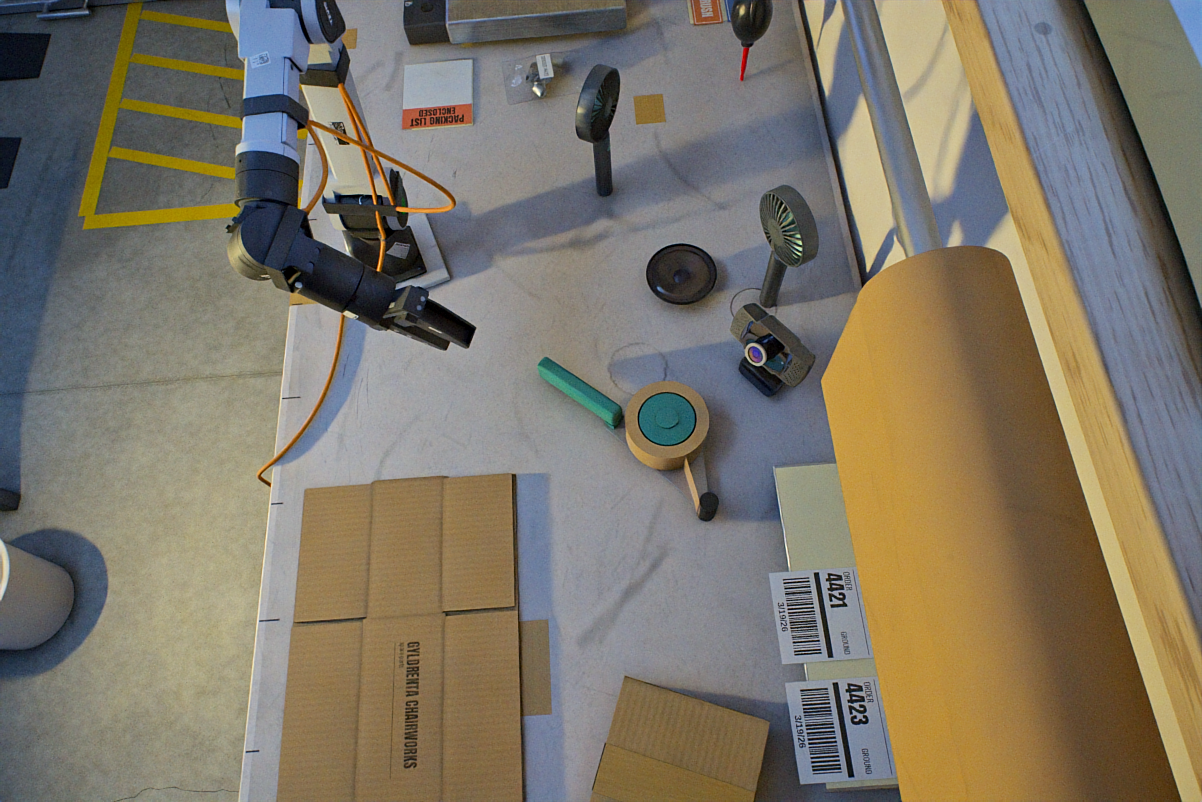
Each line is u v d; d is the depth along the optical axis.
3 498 1.968
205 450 2.053
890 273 0.507
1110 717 0.384
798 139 1.234
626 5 1.365
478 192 1.223
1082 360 0.212
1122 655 0.401
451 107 1.290
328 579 0.989
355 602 0.976
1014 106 0.238
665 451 0.985
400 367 1.110
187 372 2.146
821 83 1.285
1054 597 0.407
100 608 1.903
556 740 0.910
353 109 0.908
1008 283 0.490
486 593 0.973
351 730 0.918
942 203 0.865
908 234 0.541
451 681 0.934
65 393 2.138
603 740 0.908
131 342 2.192
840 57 1.178
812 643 0.881
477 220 1.203
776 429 1.047
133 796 1.735
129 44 2.644
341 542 1.007
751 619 0.953
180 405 2.108
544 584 0.981
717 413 1.060
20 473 2.052
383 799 0.888
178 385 2.132
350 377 1.108
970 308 0.475
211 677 1.827
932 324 0.479
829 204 1.183
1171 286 0.212
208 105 2.524
